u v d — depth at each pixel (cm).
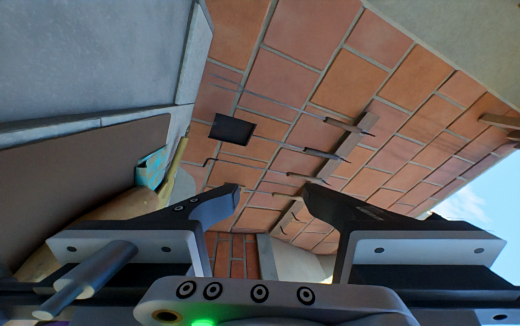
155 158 28.1
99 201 17.8
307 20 37.9
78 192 14.2
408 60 46.8
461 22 42.7
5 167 8.5
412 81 50.6
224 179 61.7
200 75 38.6
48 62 10.0
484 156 77.2
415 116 58.3
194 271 5.1
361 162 67.6
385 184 78.6
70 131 11.8
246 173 61.6
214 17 35.2
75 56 11.3
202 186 62.6
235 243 75.3
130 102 19.1
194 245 5.1
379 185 78.0
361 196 81.9
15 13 7.9
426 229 5.0
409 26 41.5
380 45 43.5
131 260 5.0
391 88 50.9
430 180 81.8
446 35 44.0
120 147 17.7
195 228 5.3
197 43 29.1
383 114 55.7
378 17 39.9
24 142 9.3
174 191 60.4
